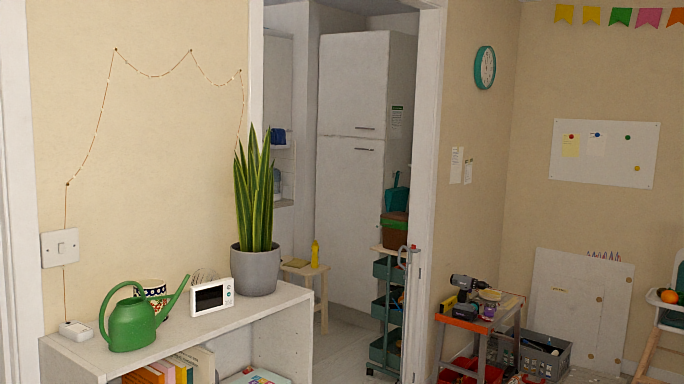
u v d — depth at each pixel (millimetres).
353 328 3824
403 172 3745
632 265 3189
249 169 1458
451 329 3165
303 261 3668
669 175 3040
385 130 3490
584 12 3210
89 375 1061
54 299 1232
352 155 3669
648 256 3148
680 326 2701
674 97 2985
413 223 2775
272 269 1500
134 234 1380
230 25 1549
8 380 1196
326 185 3841
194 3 1441
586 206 3330
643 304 3191
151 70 1361
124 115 1317
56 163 1199
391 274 2989
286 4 3755
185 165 1482
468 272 3272
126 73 1308
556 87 3365
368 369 3147
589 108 3260
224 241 1633
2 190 1119
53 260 1211
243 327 1703
